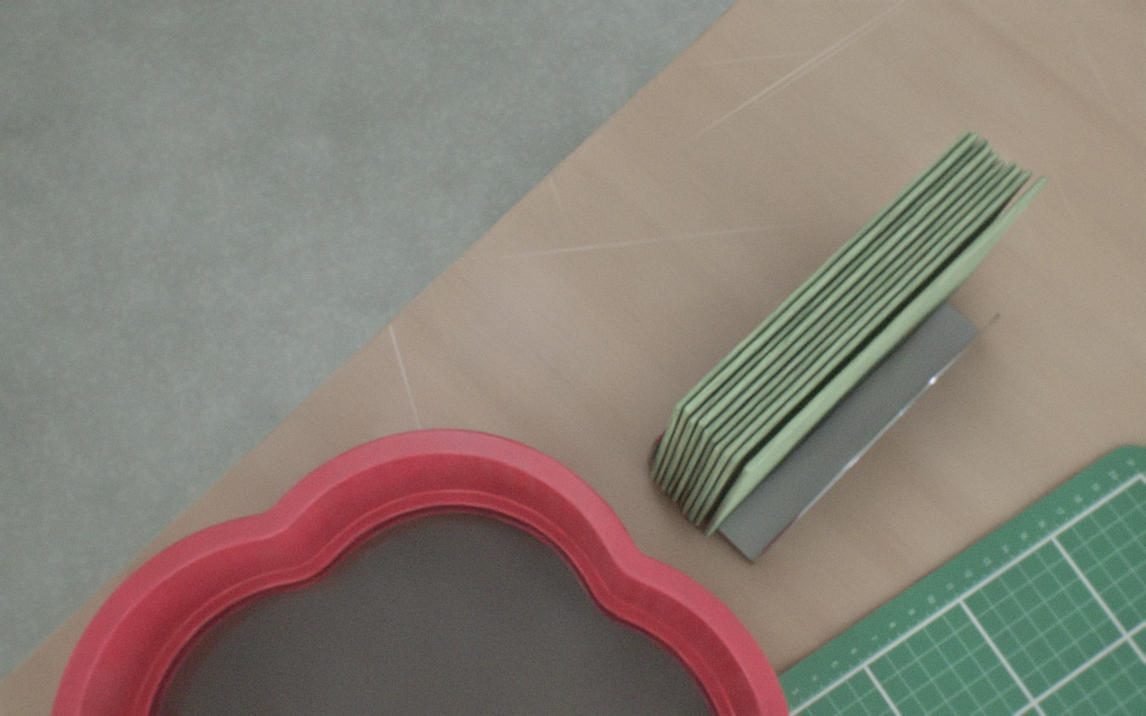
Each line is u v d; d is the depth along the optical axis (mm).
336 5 1527
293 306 1413
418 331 607
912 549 583
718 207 631
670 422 499
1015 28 666
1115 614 575
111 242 1429
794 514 583
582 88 1504
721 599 574
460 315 610
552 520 566
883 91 653
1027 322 618
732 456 474
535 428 595
